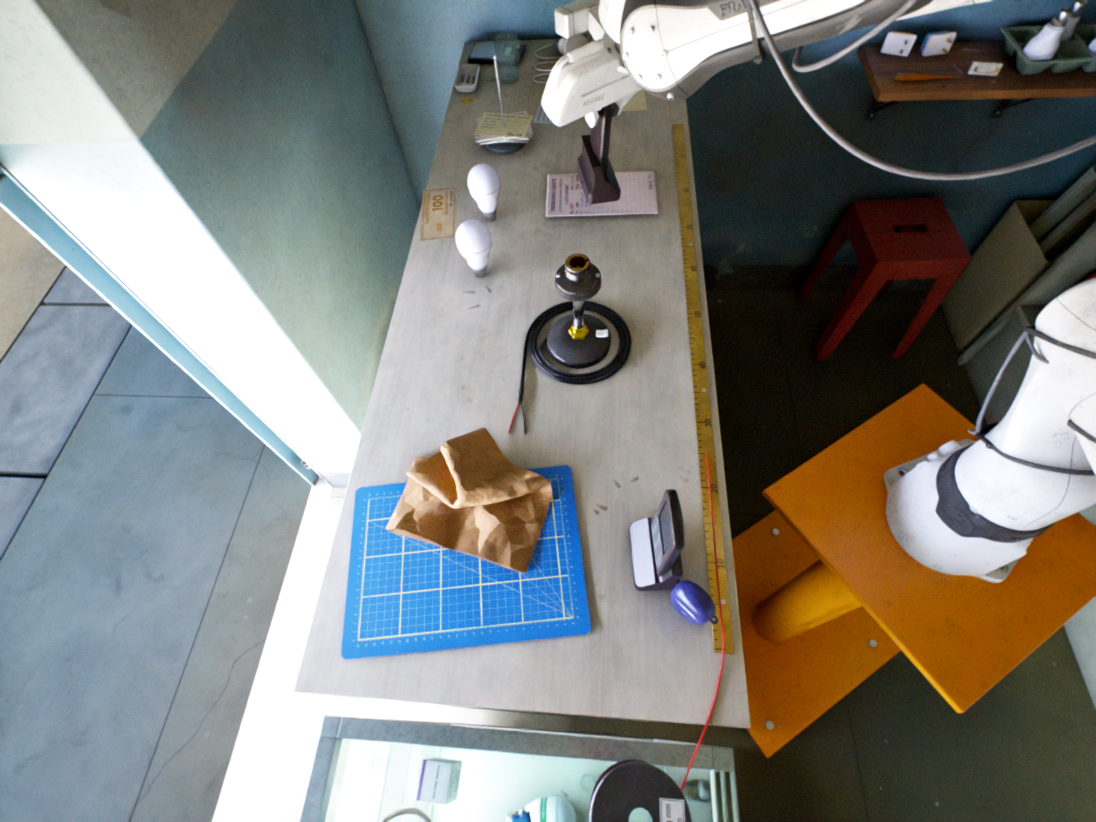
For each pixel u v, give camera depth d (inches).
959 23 49.92
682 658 24.98
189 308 39.54
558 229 39.50
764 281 79.40
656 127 44.73
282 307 41.02
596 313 35.39
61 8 23.70
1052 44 45.35
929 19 49.81
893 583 29.06
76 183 30.48
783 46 16.05
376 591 27.28
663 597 26.36
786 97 56.67
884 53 50.62
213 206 33.38
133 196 31.00
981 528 25.42
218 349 43.90
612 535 28.04
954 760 51.21
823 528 30.76
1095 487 21.88
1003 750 51.35
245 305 38.80
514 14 51.78
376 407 32.86
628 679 24.69
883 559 29.71
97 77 25.48
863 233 62.35
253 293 37.74
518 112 44.55
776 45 16.10
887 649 55.75
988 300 67.84
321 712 56.64
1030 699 53.23
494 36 53.56
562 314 35.53
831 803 50.19
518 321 35.48
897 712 53.40
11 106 26.70
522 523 28.29
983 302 68.72
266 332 41.44
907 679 54.74
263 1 37.73
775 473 66.51
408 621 26.46
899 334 75.46
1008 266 64.64
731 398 72.12
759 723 53.25
